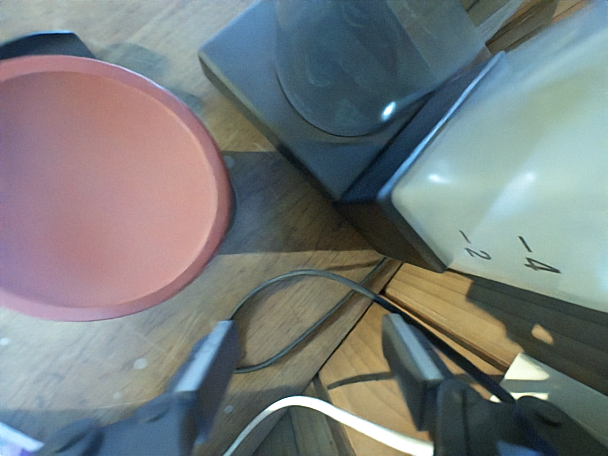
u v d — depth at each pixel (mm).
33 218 80
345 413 126
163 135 91
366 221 194
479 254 120
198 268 97
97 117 84
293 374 245
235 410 228
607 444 90
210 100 203
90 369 189
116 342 193
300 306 242
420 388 69
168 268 95
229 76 170
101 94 84
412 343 82
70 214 84
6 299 79
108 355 192
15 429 176
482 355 157
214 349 82
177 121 92
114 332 192
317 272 197
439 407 58
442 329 192
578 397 107
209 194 98
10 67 75
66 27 169
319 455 187
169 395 63
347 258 255
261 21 174
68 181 83
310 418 220
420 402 69
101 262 88
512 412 60
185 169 94
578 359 120
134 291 92
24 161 79
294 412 240
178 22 191
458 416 55
